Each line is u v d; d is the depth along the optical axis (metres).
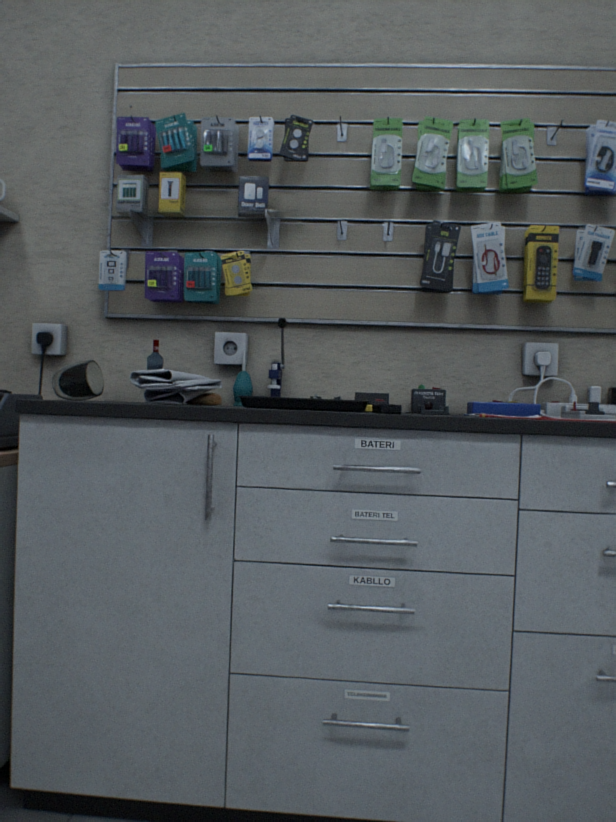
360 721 1.526
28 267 2.091
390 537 1.518
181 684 1.555
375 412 1.600
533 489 1.494
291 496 1.533
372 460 1.520
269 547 1.538
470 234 1.973
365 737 1.525
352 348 2.020
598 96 1.957
